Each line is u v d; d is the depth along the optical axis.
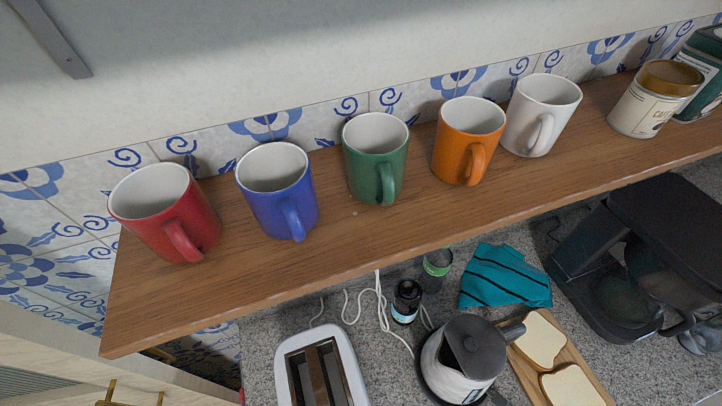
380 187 0.381
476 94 0.520
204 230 0.351
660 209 0.615
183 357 0.905
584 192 0.418
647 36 0.557
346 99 0.441
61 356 0.426
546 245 0.949
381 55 0.409
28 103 0.316
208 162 0.441
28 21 0.267
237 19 0.324
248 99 0.392
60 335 0.414
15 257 0.449
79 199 0.415
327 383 0.620
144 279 0.354
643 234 0.599
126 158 0.395
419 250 0.375
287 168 0.389
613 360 0.746
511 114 0.436
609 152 0.463
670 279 0.580
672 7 0.524
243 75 0.368
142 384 0.601
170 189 0.370
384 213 0.404
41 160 0.362
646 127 0.465
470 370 0.548
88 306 0.587
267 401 0.714
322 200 0.420
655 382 0.715
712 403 1.159
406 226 0.390
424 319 0.820
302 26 0.350
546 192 0.418
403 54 0.419
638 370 0.731
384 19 0.375
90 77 0.318
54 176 0.381
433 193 0.423
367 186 0.381
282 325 0.821
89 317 0.613
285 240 0.382
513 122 0.436
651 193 0.641
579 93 0.404
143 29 0.303
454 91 0.498
